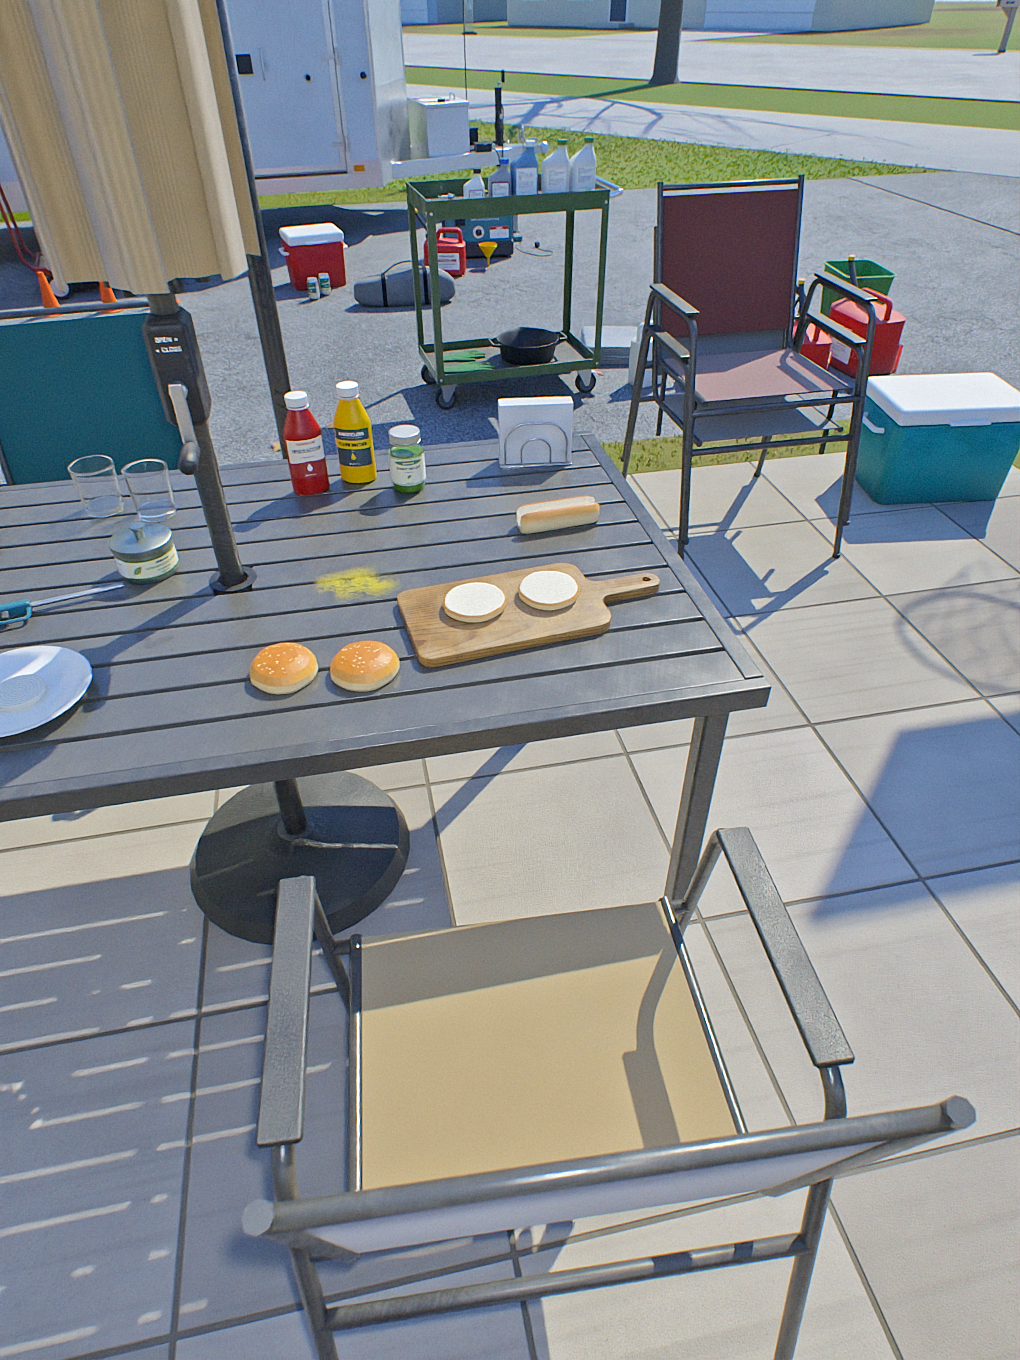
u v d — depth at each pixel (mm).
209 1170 1381
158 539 1404
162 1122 1440
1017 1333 1202
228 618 1342
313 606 1362
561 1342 1200
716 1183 767
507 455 1736
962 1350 1188
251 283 2756
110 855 1887
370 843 1829
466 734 1129
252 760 1089
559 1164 553
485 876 1830
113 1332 1215
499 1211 702
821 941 1697
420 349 4012
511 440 1716
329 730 1133
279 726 1141
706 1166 556
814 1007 892
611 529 1542
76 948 1704
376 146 6215
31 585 1419
